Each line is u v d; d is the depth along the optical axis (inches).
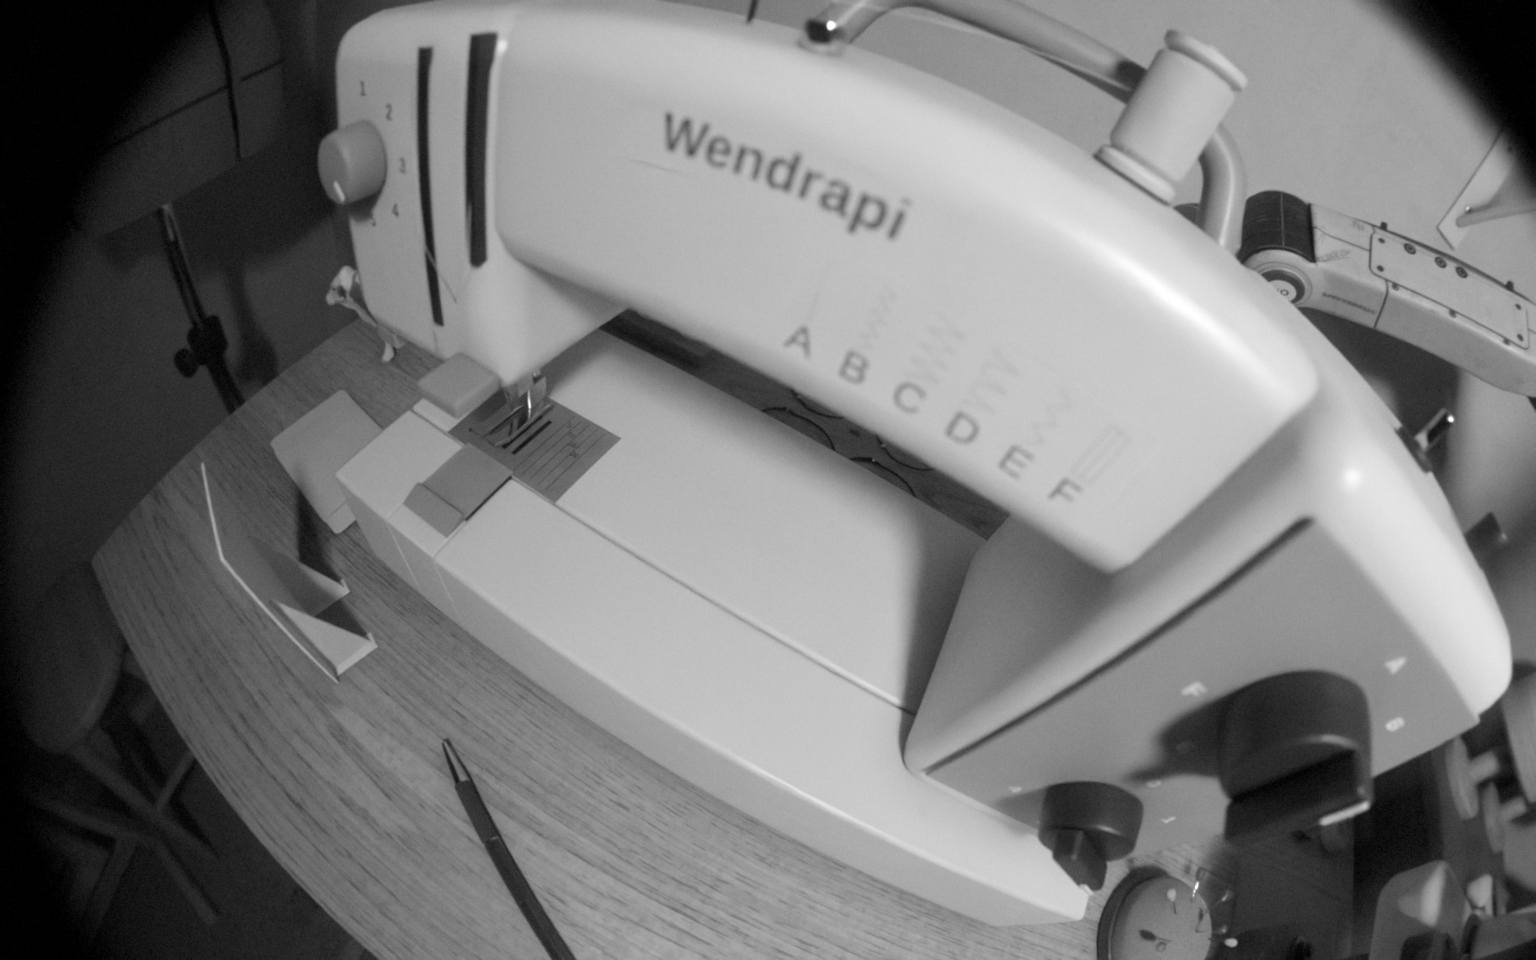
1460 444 10.47
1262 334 2.99
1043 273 3.32
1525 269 5.59
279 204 20.40
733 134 3.38
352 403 12.00
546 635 7.98
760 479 10.88
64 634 11.28
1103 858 6.29
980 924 10.23
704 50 3.06
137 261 12.36
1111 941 10.13
